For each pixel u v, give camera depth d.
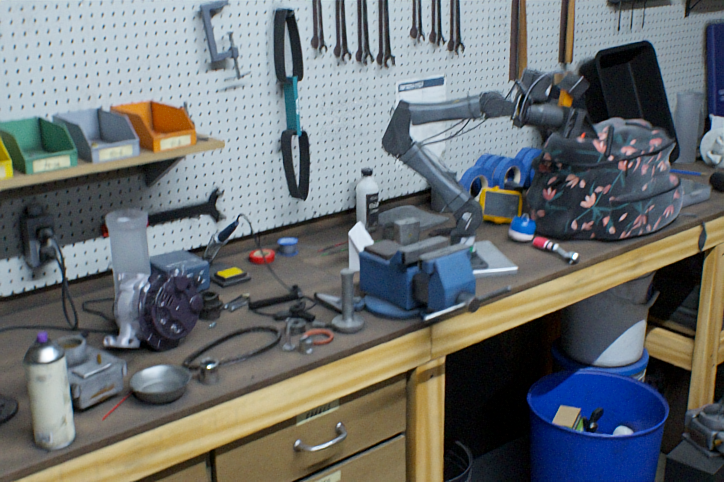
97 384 1.702
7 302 2.136
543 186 2.555
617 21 3.275
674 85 3.595
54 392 1.561
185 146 2.049
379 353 2.012
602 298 2.893
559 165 2.529
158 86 2.218
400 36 2.658
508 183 2.843
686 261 3.152
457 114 2.259
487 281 2.288
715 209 2.812
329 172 2.613
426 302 2.037
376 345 1.997
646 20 3.381
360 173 2.687
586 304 2.925
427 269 1.955
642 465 2.635
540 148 3.174
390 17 2.618
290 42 2.407
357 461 2.079
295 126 2.420
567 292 2.398
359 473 2.093
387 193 2.773
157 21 2.177
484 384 3.060
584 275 2.428
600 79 3.099
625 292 2.880
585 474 2.629
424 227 2.679
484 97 2.241
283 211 2.544
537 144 3.168
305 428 1.954
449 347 2.154
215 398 1.757
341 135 2.609
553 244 2.456
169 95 2.242
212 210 2.387
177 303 1.924
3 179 1.812
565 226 2.521
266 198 2.497
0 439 1.624
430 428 2.181
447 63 2.801
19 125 1.990
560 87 2.282
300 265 2.414
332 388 1.947
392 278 2.079
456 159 2.926
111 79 2.139
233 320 2.090
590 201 2.507
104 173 2.184
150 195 2.281
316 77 2.513
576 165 2.501
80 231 2.181
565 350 3.053
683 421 3.225
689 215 2.751
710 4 3.618
